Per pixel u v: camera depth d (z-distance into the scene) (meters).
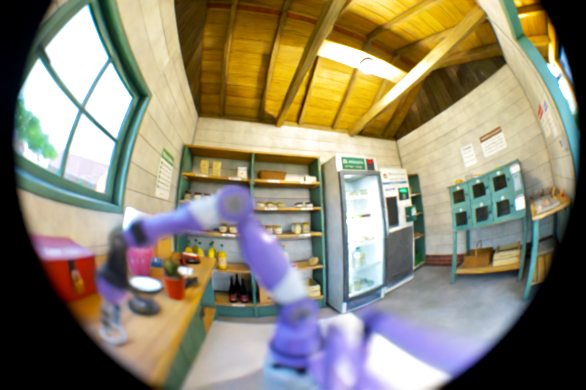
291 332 0.179
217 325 0.296
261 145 2.355
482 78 1.358
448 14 0.963
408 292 1.304
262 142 2.377
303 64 1.473
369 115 2.386
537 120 0.537
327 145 2.672
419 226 2.316
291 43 1.937
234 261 1.667
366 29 1.809
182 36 1.123
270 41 1.879
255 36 1.804
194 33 1.363
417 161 2.656
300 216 2.132
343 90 2.482
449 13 0.941
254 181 1.829
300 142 2.552
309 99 2.399
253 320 1.124
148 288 0.281
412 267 1.671
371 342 0.087
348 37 1.957
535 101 0.453
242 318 1.133
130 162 0.705
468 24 0.762
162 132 1.169
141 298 0.127
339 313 1.244
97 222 0.360
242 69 2.051
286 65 2.121
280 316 0.196
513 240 0.637
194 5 1.095
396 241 1.769
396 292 1.414
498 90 1.120
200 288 0.440
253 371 0.128
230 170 2.098
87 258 0.133
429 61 1.338
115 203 0.559
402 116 2.992
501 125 1.127
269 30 1.785
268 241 0.253
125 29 0.424
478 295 0.517
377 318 0.089
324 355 0.081
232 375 0.101
